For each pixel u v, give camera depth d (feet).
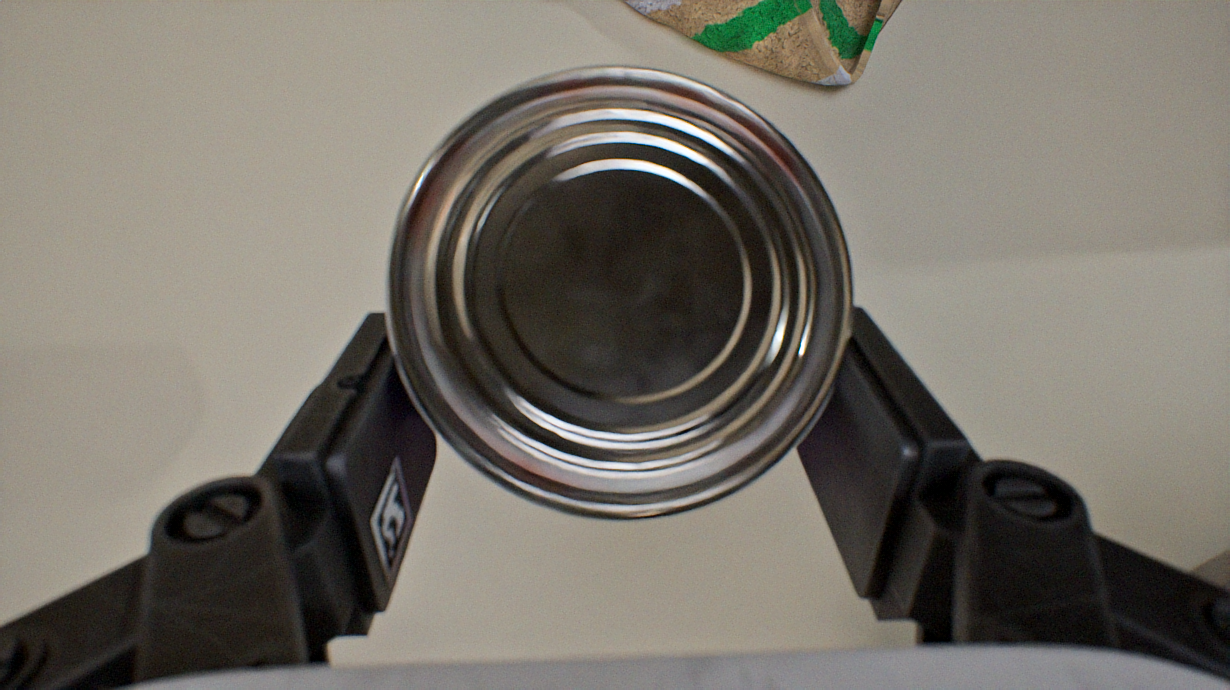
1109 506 1.072
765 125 0.351
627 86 0.363
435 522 1.024
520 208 0.337
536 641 1.024
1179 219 1.097
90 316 1.014
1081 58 1.100
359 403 0.283
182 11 1.038
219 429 1.015
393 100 1.047
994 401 1.071
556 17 1.064
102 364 1.012
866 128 1.079
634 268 0.337
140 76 1.031
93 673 0.201
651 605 1.034
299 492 0.255
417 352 0.320
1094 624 0.194
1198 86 1.107
